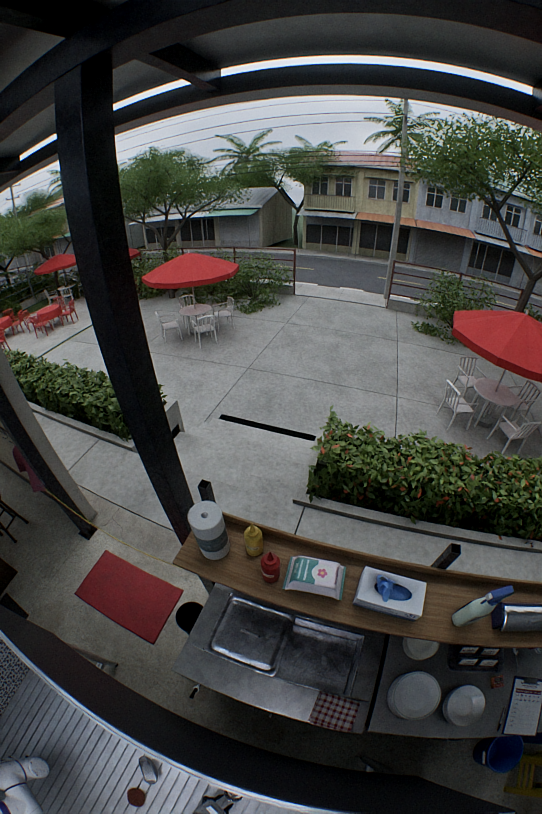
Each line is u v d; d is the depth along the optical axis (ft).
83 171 1.508
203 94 2.543
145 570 7.330
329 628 4.091
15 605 5.781
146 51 1.065
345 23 1.278
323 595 2.966
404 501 8.922
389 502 8.949
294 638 4.300
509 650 3.222
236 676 3.445
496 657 3.193
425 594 2.865
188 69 1.881
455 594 2.807
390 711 2.885
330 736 4.129
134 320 2.455
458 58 1.394
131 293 2.332
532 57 0.883
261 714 4.600
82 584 6.740
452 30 1.000
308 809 0.999
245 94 2.520
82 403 11.968
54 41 0.957
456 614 2.521
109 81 1.242
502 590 2.028
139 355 2.629
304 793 1.256
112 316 2.221
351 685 3.321
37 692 2.719
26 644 2.069
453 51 1.306
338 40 1.587
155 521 8.631
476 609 2.236
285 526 8.604
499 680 2.829
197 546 3.449
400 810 0.926
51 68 0.971
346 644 4.169
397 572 3.121
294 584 2.917
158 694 4.793
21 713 2.309
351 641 4.204
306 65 2.069
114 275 2.098
